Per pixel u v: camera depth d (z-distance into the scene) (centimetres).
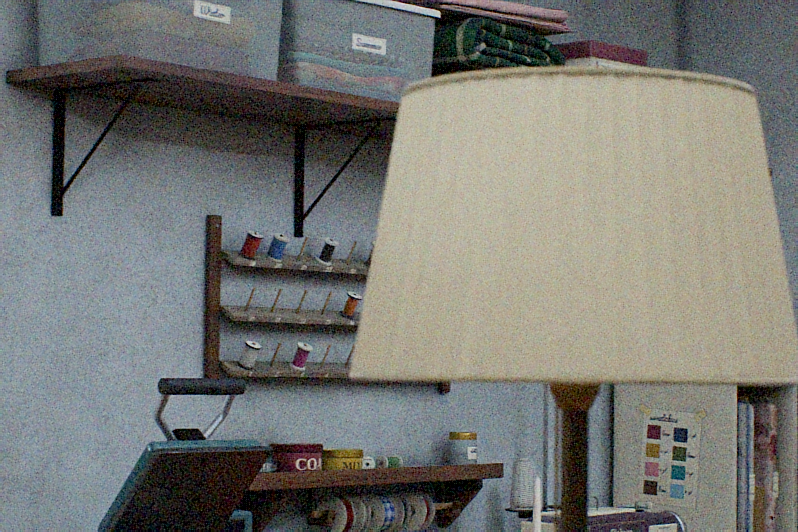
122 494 318.6
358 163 408.6
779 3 487.4
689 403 460.6
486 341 147.8
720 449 454.6
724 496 453.2
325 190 389.4
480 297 149.1
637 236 148.0
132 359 359.6
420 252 154.0
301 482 372.2
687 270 148.8
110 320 355.8
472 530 434.5
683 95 151.9
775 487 472.9
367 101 365.5
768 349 152.0
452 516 415.2
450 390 429.9
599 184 148.8
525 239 148.3
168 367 366.4
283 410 389.6
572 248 147.8
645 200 148.7
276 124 390.2
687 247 149.2
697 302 148.3
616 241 147.5
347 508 387.4
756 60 490.8
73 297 349.3
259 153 386.3
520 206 149.3
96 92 348.8
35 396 342.2
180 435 324.8
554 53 415.1
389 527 398.7
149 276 363.3
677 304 147.5
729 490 452.5
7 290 338.1
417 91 159.6
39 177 344.1
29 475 340.8
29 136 342.6
